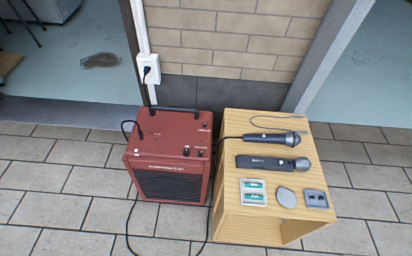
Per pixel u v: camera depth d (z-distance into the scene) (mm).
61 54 1621
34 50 1638
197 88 923
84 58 1600
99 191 990
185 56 803
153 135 730
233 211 568
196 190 837
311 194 602
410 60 1754
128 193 993
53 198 962
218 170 855
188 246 866
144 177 769
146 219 923
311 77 709
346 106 1396
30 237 864
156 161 670
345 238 907
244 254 856
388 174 1102
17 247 841
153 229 900
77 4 1989
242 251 862
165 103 1011
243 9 656
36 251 835
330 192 1030
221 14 673
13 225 891
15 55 1543
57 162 1071
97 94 1375
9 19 1889
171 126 757
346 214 969
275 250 869
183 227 909
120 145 1147
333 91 1482
